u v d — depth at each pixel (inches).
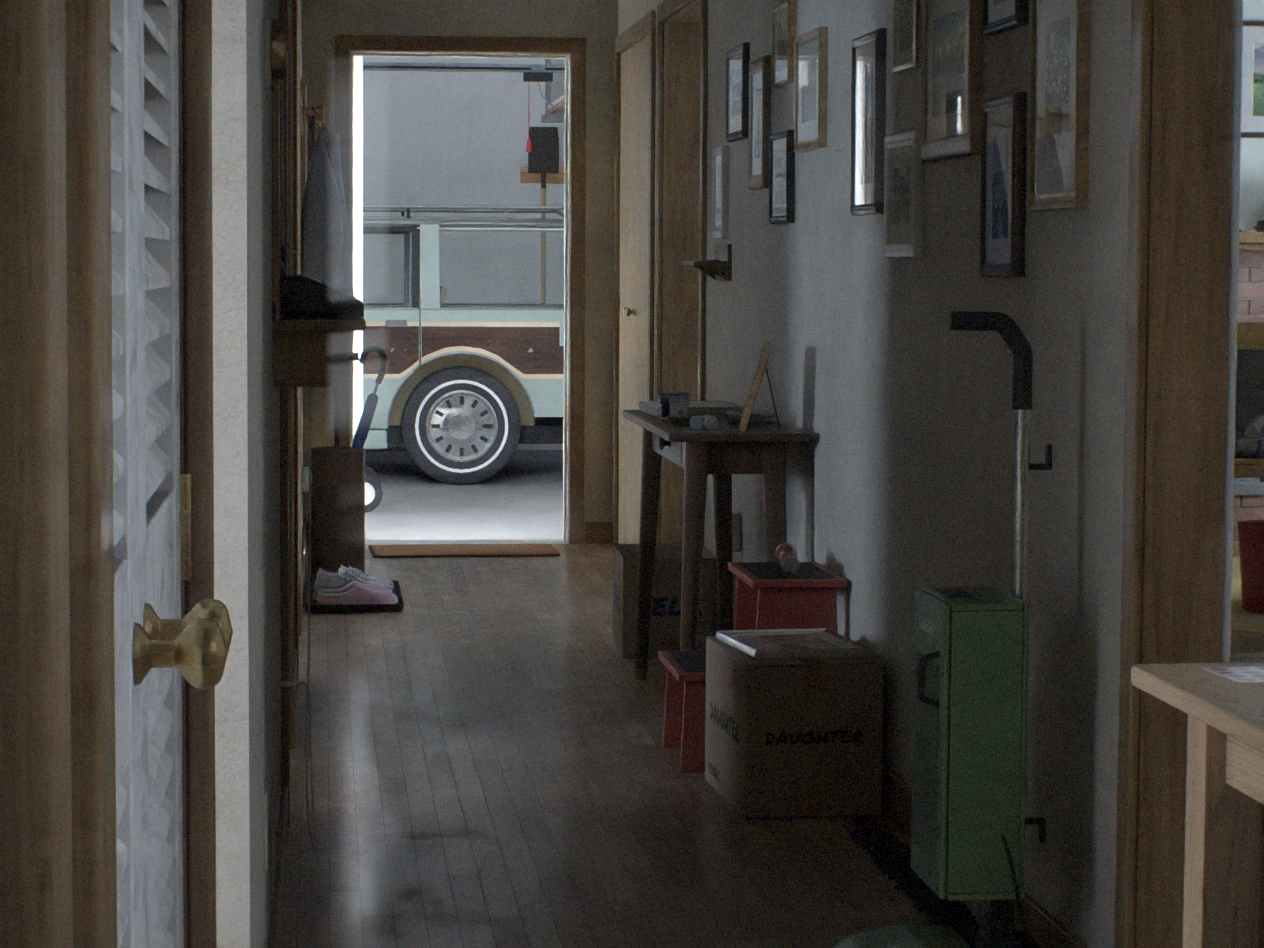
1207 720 106.78
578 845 227.11
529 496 564.47
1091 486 178.34
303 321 197.78
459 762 264.43
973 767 172.02
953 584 217.66
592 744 274.77
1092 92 177.81
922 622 177.37
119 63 53.92
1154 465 166.39
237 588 134.87
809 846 227.23
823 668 238.35
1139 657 167.35
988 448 206.08
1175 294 165.77
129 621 54.74
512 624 365.28
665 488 407.17
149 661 55.40
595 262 467.60
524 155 698.42
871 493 250.30
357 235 469.42
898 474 238.49
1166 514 166.68
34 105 30.49
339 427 441.28
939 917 201.56
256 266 152.60
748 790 238.10
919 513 230.08
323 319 200.13
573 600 391.57
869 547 251.27
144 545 58.85
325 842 227.62
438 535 483.15
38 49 30.47
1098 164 176.50
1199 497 166.82
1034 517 192.73
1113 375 173.29
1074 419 182.36
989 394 205.73
